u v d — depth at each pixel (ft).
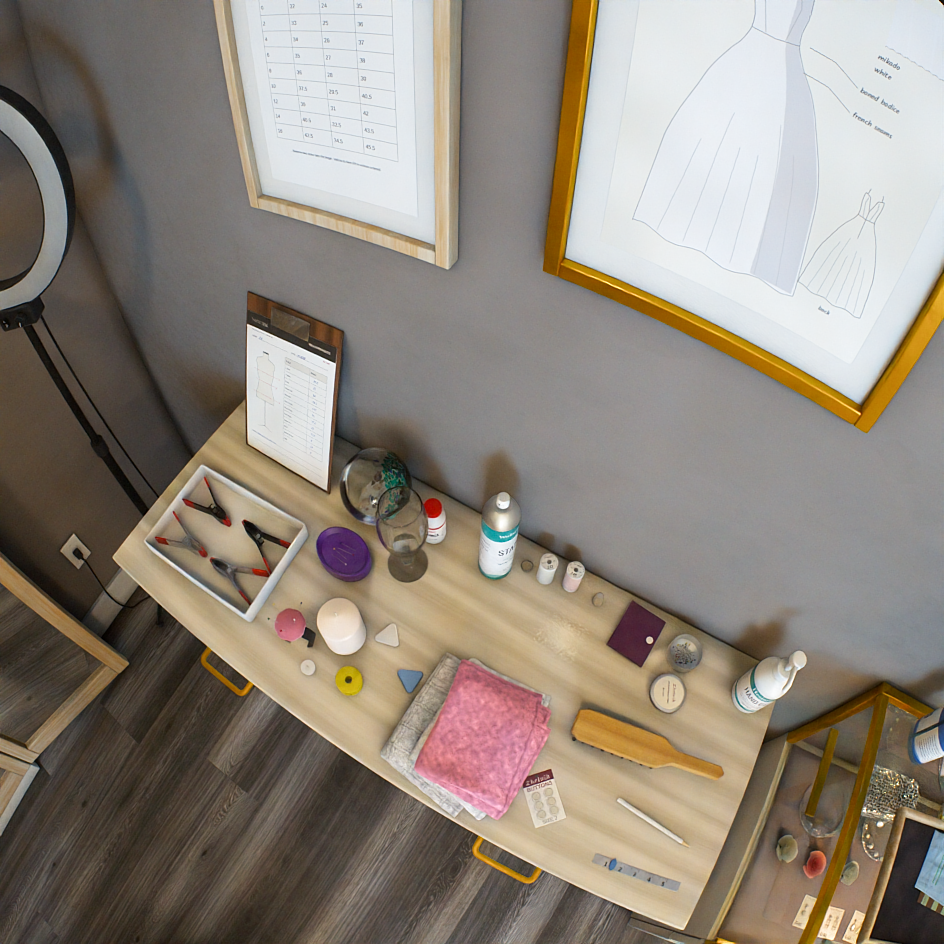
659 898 2.309
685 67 1.159
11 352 3.476
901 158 0.974
